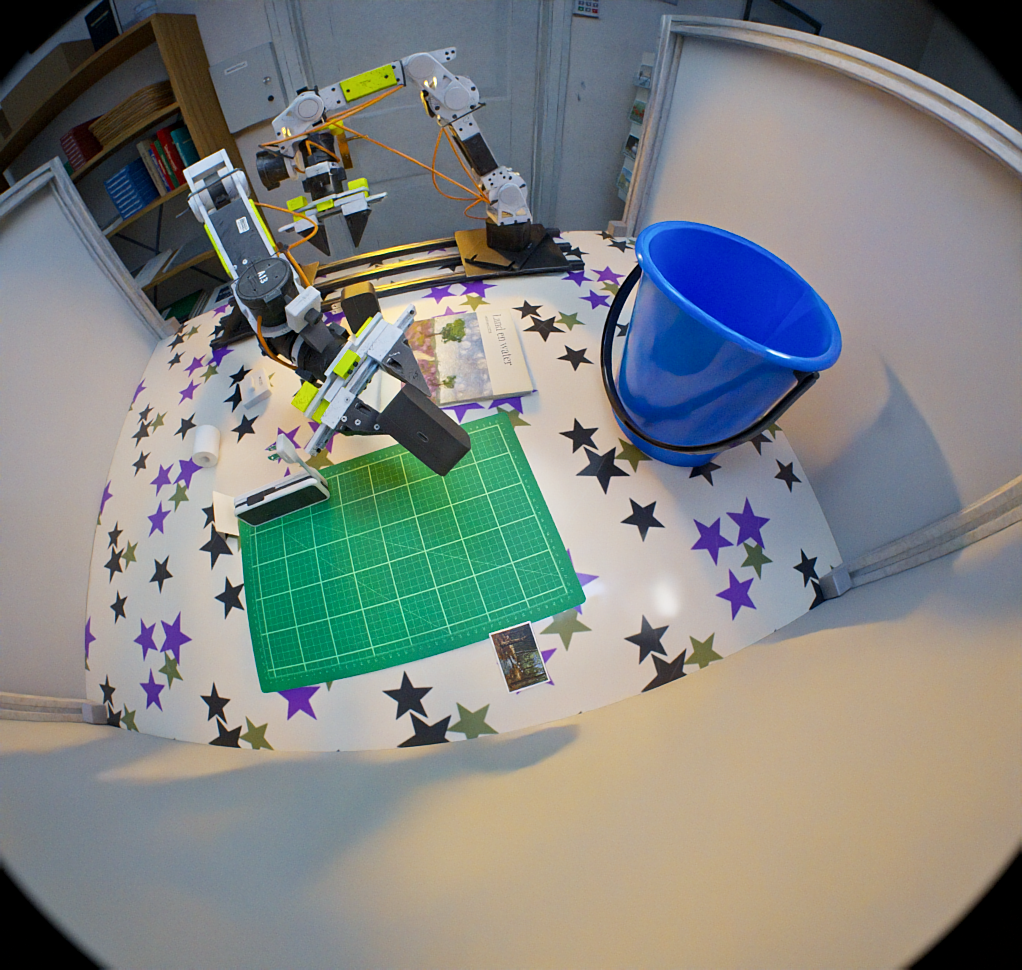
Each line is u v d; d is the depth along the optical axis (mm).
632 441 522
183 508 473
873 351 319
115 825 66
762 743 140
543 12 625
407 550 452
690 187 559
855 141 197
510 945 51
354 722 354
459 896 81
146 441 537
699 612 414
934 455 252
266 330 313
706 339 303
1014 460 135
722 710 219
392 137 1067
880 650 156
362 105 343
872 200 226
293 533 458
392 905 73
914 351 254
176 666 358
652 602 422
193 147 632
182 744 288
